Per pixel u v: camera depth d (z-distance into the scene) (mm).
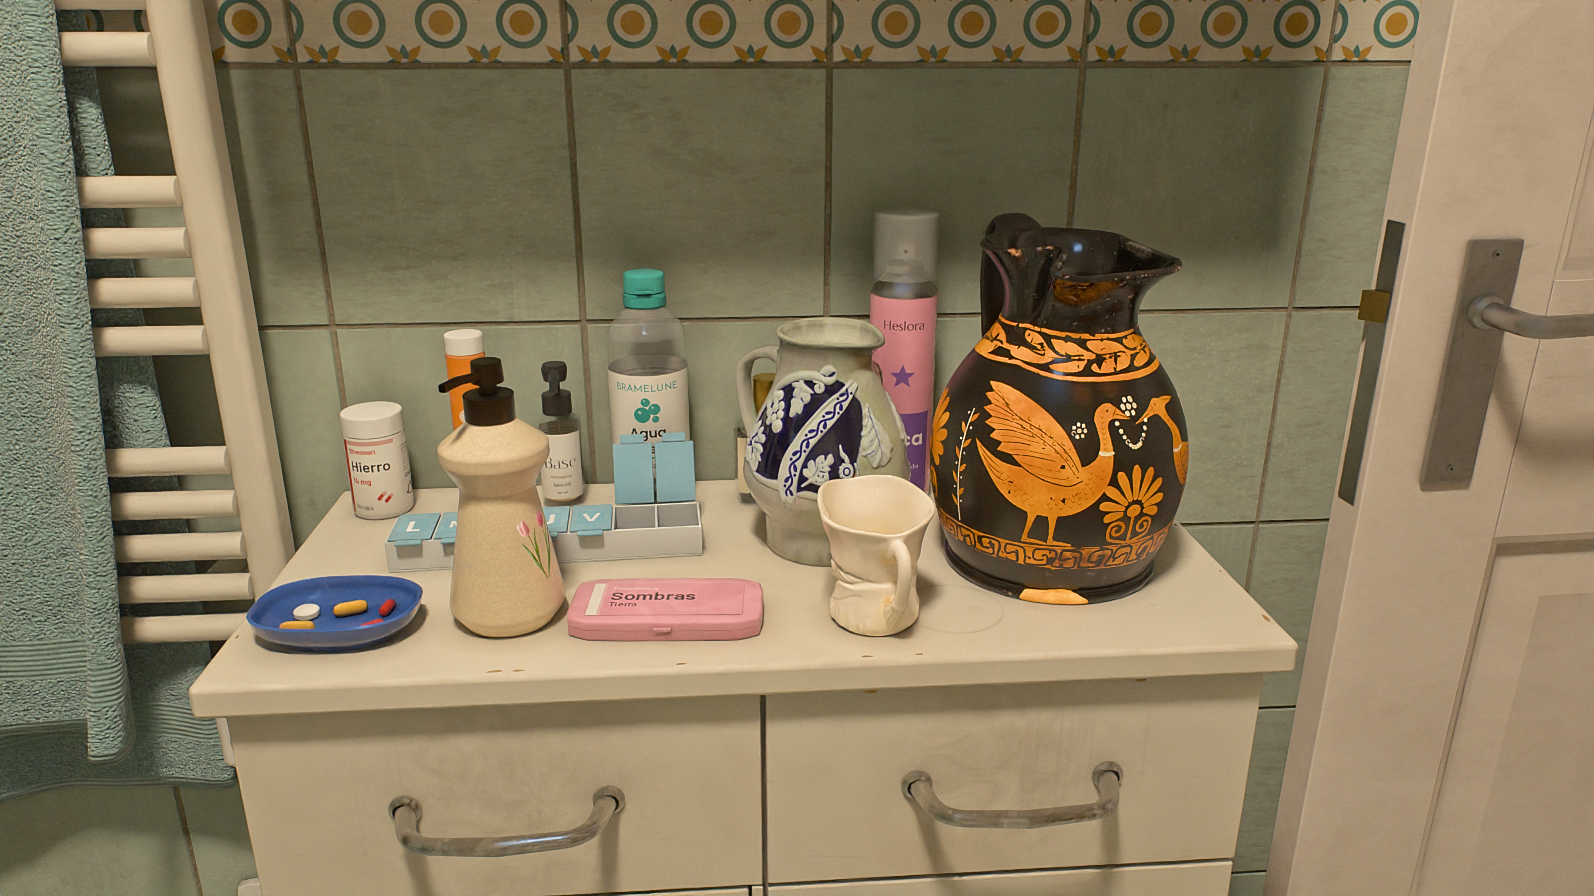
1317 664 898
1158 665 705
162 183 783
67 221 753
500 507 690
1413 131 758
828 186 897
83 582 865
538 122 861
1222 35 879
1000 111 886
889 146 888
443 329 910
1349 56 892
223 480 939
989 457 730
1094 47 875
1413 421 814
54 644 882
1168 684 725
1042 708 723
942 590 776
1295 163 918
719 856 743
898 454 797
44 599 869
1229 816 765
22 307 787
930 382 886
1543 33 728
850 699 710
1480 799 952
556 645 706
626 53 849
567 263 900
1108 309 720
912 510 731
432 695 672
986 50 869
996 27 864
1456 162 751
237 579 890
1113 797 715
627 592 742
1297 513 1029
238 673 675
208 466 852
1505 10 720
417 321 906
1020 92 882
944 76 873
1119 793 751
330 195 868
